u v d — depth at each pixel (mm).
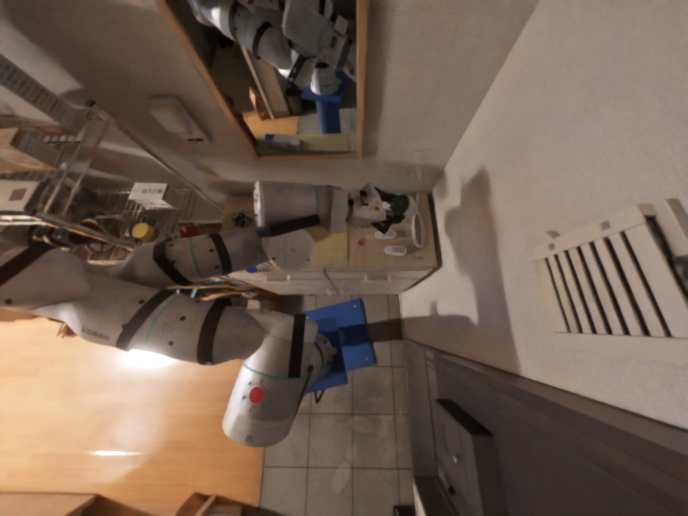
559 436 538
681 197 232
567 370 360
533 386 421
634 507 392
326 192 470
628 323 250
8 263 306
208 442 1469
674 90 236
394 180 921
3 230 720
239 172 869
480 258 611
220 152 767
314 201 451
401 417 1486
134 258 416
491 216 559
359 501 1348
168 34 452
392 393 1534
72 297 322
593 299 288
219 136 701
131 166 833
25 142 459
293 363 368
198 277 471
